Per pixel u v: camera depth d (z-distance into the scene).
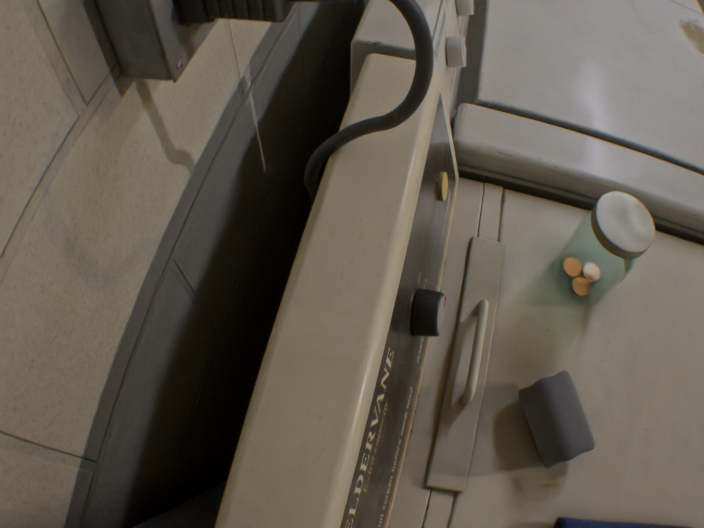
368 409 0.355
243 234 0.669
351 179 0.418
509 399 0.515
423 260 0.471
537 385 0.472
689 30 0.772
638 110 0.650
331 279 0.379
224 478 0.808
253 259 0.739
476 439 0.497
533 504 0.466
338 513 0.315
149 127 0.368
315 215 0.403
